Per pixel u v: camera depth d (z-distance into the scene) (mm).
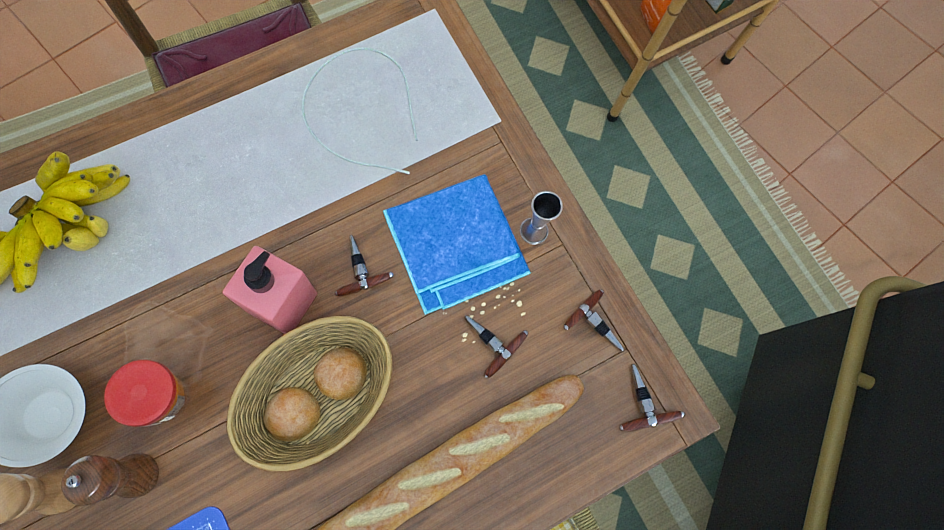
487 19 2002
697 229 1852
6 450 884
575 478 942
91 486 767
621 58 1986
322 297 995
